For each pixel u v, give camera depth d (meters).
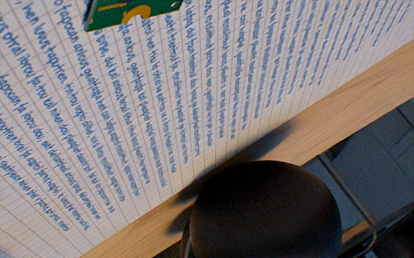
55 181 0.169
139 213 0.241
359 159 3.971
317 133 0.318
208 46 0.157
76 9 0.113
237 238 0.233
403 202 3.790
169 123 0.184
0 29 0.105
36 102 0.130
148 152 0.193
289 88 0.225
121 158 0.184
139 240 0.279
